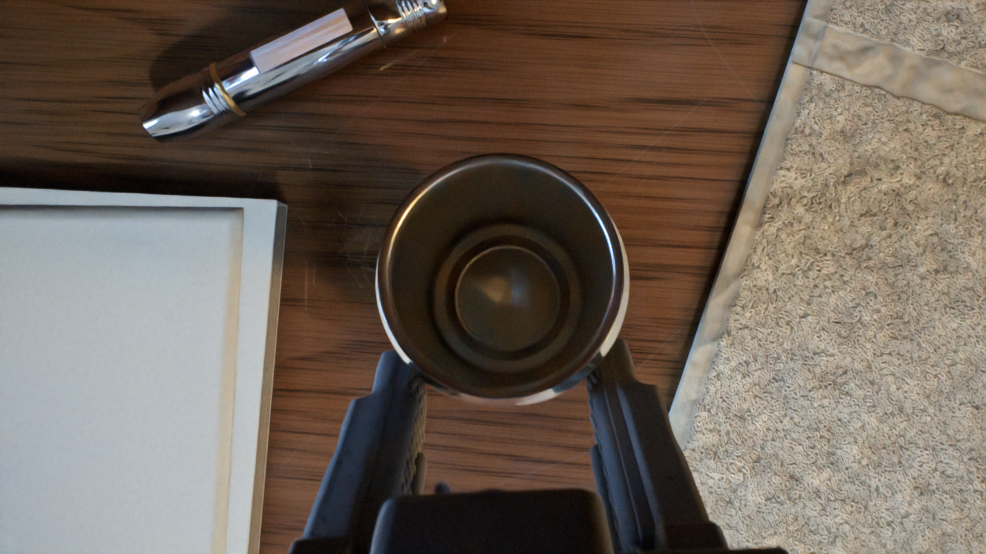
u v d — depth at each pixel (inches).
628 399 5.60
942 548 9.21
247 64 9.45
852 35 9.94
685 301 9.84
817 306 9.59
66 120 10.47
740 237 9.73
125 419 9.52
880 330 9.53
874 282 9.59
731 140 10.03
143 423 9.50
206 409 9.49
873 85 9.86
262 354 9.54
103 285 9.71
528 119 10.19
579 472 9.67
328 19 9.47
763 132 10.03
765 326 9.59
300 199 10.21
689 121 10.09
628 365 6.17
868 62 9.90
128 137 10.41
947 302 9.53
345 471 5.02
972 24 9.89
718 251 9.89
